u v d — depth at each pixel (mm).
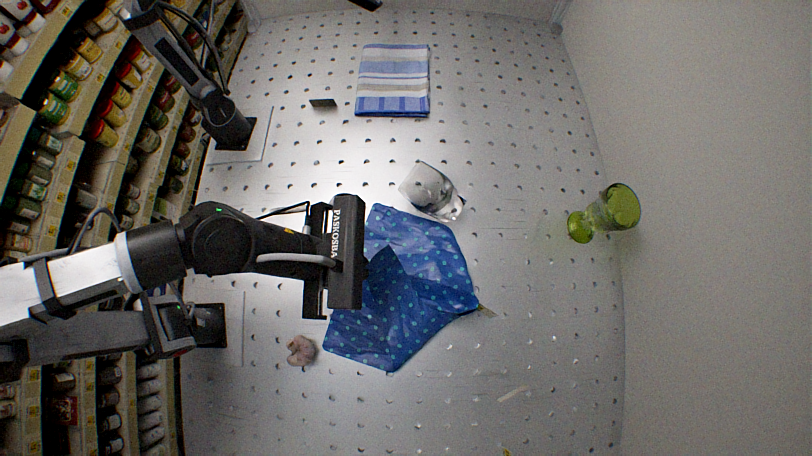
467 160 603
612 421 480
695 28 285
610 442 461
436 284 516
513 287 542
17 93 368
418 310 497
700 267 337
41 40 392
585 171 601
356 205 323
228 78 1449
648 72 413
